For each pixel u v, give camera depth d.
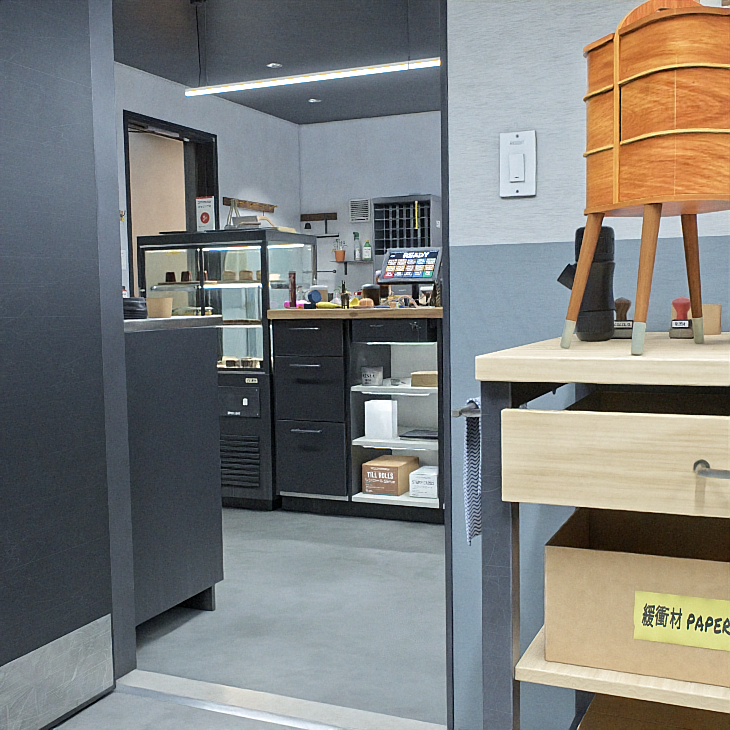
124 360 2.321
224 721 2.080
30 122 1.958
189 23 4.849
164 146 8.331
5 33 1.891
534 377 1.084
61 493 2.063
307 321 3.923
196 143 6.754
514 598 1.148
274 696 2.205
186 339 2.659
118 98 5.636
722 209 1.179
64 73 2.049
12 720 1.938
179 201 8.313
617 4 1.661
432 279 3.885
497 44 1.754
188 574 2.688
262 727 2.048
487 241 1.793
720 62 1.048
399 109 7.194
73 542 2.101
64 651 2.078
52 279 2.026
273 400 4.046
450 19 1.787
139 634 2.627
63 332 2.060
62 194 2.050
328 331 3.886
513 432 1.100
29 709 1.982
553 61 1.715
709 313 1.523
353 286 7.686
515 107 1.750
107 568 2.211
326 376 3.907
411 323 3.717
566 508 1.772
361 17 4.795
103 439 2.190
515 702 1.161
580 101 1.701
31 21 1.956
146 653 2.485
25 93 1.944
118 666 2.320
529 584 1.814
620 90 1.125
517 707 1.171
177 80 6.113
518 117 1.749
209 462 2.779
